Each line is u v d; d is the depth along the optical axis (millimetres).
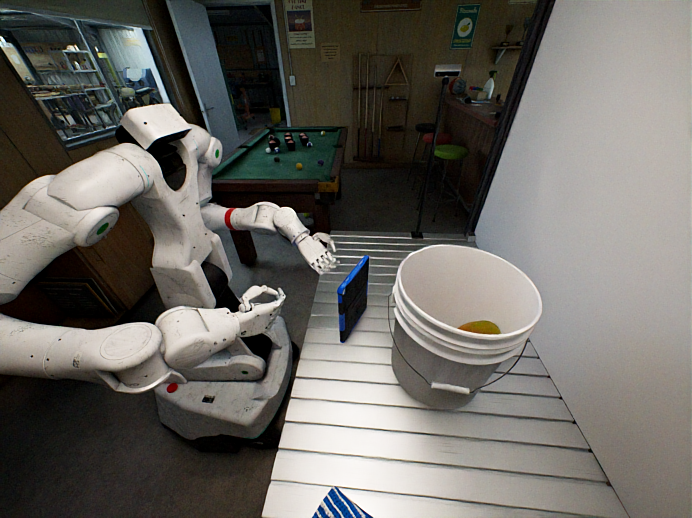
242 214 892
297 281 2204
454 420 687
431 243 1337
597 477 592
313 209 1880
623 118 584
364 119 3943
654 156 518
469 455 627
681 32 484
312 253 853
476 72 3538
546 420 694
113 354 385
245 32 8315
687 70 472
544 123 844
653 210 516
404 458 625
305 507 561
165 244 742
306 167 2094
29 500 1136
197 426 1105
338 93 3768
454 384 612
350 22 3290
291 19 3300
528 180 914
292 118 4003
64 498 1137
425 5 3162
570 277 713
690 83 466
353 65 3543
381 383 774
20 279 450
